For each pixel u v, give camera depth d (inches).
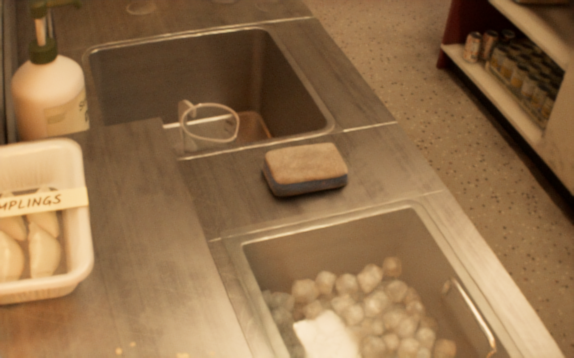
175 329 20.79
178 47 45.16
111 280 21.93
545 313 74.78
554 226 85.80
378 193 35.09
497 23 108.83
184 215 24.50
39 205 21.58
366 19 121.18
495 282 31.25
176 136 48.48
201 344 20.49
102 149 26.66
